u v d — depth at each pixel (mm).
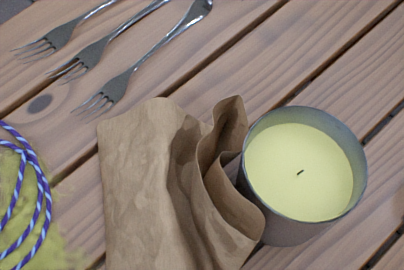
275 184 657
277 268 695
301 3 837
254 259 696
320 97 786
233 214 661
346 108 784
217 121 710
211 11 814
